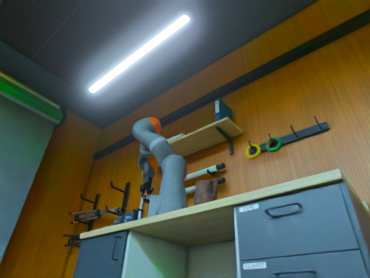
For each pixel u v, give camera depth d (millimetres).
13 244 2554
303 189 988
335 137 1601
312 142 1685
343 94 1699
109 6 2398
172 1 2343
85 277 1593
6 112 2673
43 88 3285
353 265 779
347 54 1820
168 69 2969
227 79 2570
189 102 2807
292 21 2354
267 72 2223
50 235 2856
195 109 2655
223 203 1171
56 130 3361
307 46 2018
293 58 2092
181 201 1522
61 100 3464
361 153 1460
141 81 3136
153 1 2348
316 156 1623
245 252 1017
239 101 2312
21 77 3138
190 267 1793
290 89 2005
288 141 1781
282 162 1758
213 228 1463
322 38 1958
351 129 1560
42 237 2785
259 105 2136
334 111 1685
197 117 2594
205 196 1353
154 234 1620
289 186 1008
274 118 1975
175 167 1607
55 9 2435
